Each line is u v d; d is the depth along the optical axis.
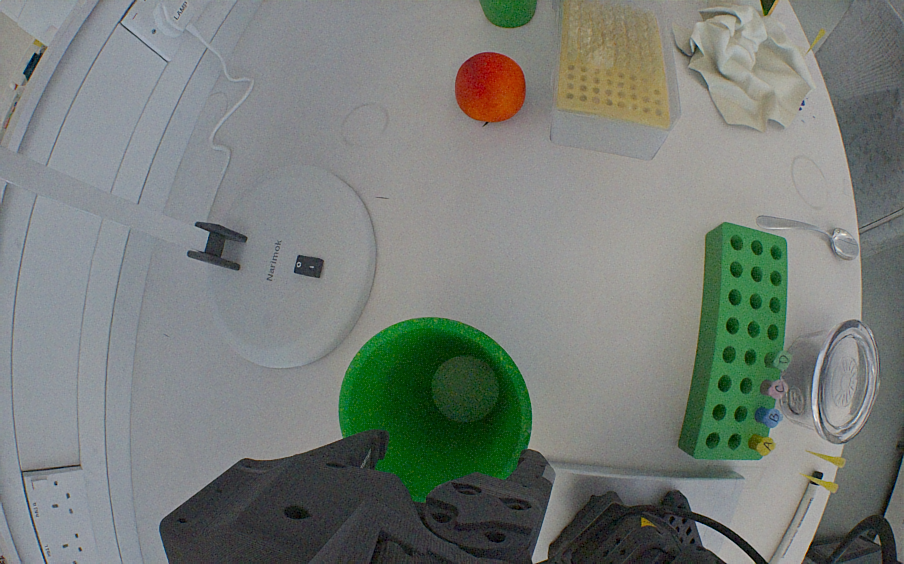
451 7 0.312
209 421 0.279
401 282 0.267
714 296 0.204
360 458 0.101
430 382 0.241
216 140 0.340
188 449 0.279
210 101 0.359
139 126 0.277
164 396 0.295
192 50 0.311
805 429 0.183
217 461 0.270
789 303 0.206
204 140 0.345
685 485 0.186
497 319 0.249
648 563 0.100
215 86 0.364
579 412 0.227
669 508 0.119
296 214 0.268
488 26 0.299
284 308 0.255
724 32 0.211
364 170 0.291
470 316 0.253
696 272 0.228
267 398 0.271
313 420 0.260
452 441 0.203
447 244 0.266
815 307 0.199
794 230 0.214
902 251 0.790
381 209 0.281
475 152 0.275
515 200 0.262
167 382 0.297
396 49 0.312
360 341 0.265
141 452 0.292
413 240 0.271
